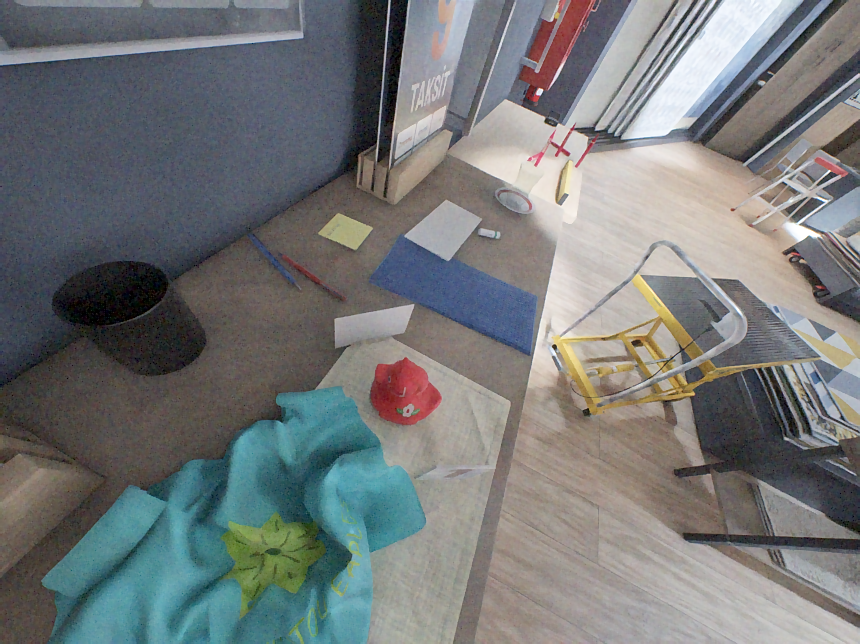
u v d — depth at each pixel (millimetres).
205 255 417
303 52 404
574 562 1097
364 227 542
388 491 273
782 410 1379
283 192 499
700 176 4880
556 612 996
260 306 395
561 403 1505
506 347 461
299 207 534
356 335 380
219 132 351
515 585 1012
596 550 1140
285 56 382
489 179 799
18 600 209
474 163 1215
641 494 1322
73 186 258
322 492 225
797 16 5065
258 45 344
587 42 2643
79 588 181
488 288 528
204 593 204
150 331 265
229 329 365
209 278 401
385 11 515
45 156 235
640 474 1380
